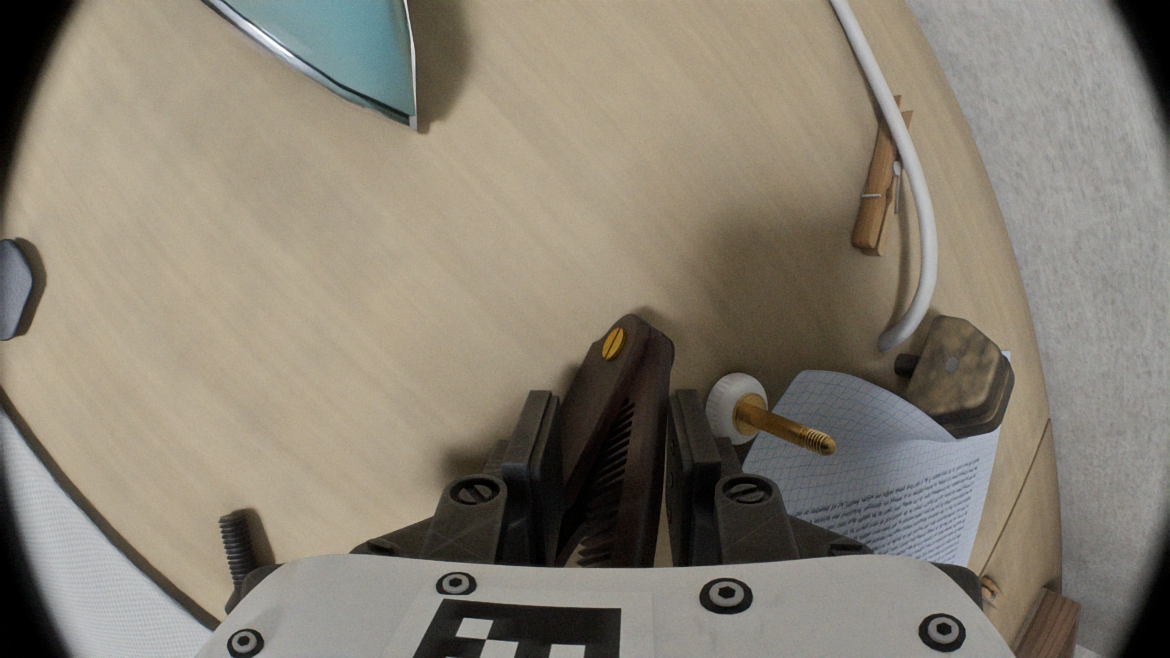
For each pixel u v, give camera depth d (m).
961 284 0.254
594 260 0.169
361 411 0.147
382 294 0.146
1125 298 0.221
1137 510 0.305
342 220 0.139
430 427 0.156
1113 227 0.203
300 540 0.143
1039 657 0.388
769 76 0.187
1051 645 0.384
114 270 0.111
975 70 0.225
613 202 0.169
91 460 0.111
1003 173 0.260
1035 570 0.410
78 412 0.108
